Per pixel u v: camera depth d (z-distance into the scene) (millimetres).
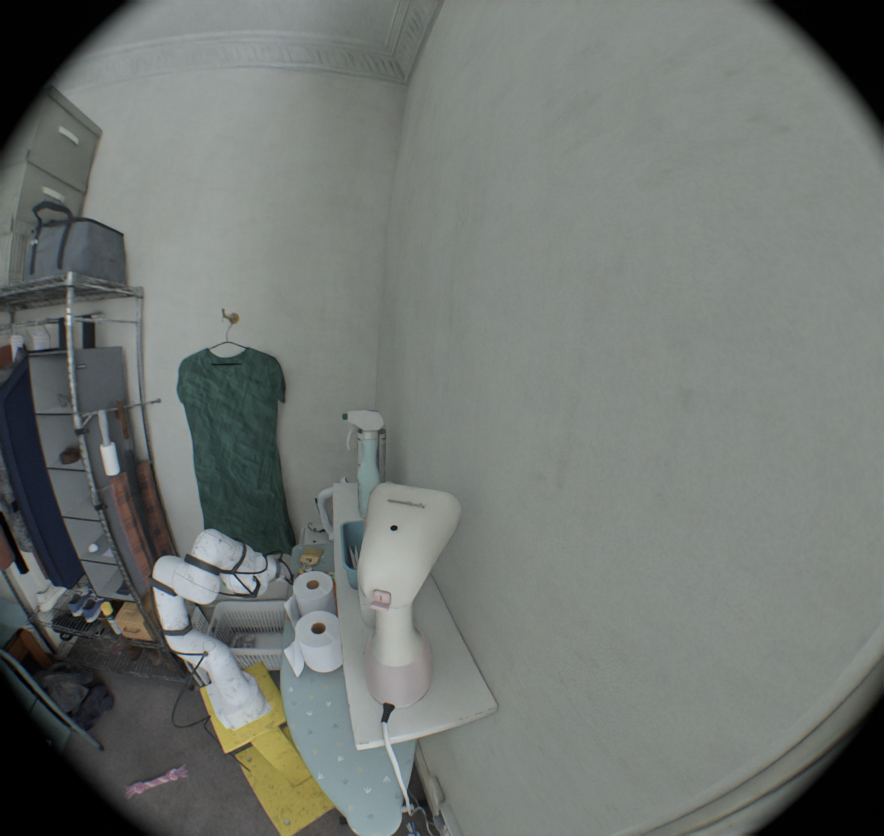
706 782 61
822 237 56
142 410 910
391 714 265
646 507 152
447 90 473
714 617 100
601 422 189
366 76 914
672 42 80
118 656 710
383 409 1102
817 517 65
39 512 437
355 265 1173
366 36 720
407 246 769
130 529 725
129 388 902
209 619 1212
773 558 80
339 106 937
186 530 1116
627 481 167
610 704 145
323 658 548
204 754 559
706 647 99
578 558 202
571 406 217
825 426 65
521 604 266
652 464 150
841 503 56
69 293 442
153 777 351
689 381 129
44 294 526
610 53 123
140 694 654
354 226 1127
